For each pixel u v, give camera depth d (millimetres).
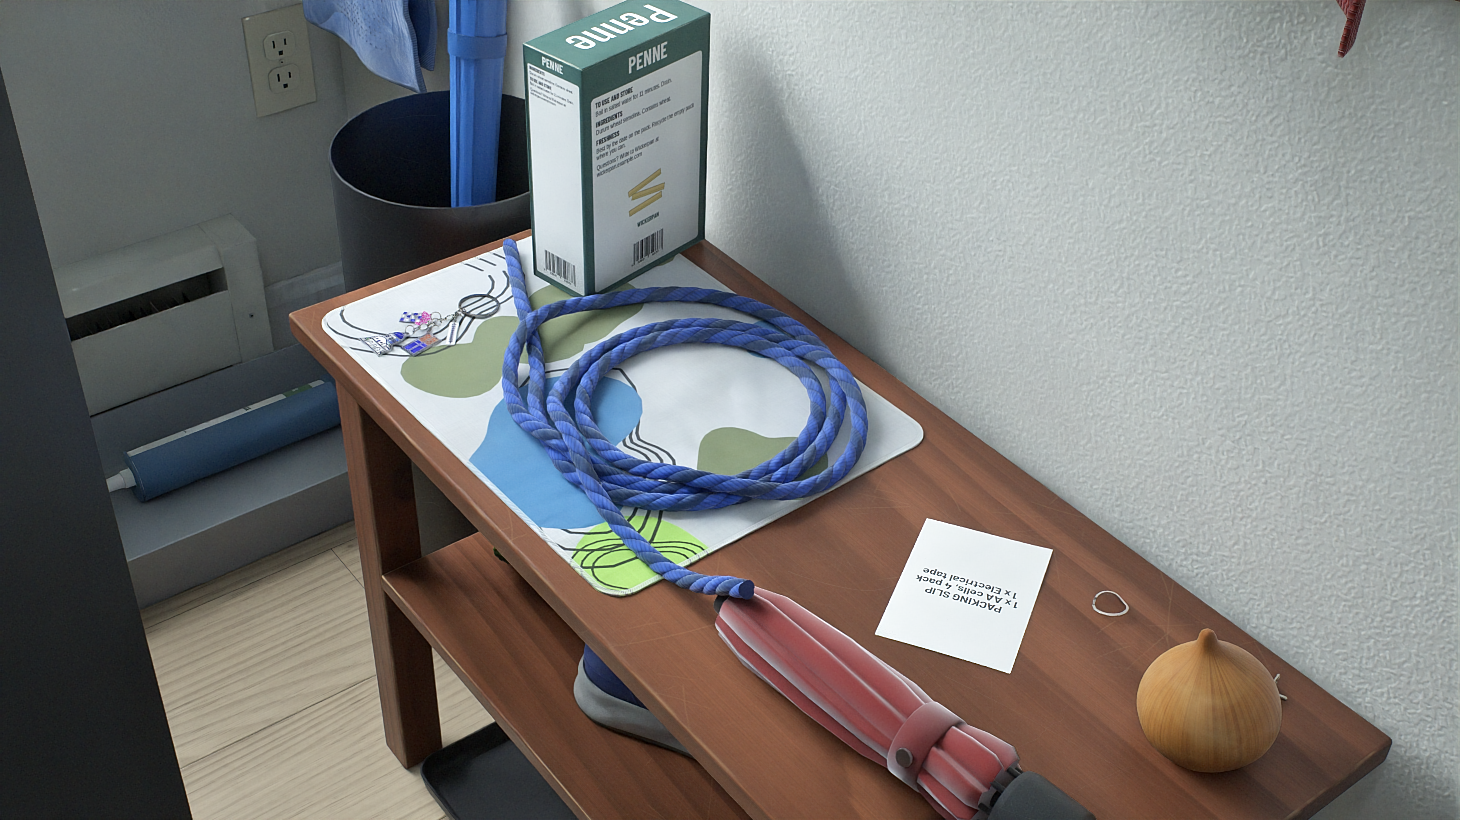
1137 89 927
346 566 1665
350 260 1367
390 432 1120
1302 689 944
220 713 1508
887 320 1189
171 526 1700
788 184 1227
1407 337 843
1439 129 787
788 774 884
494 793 1443
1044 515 1056
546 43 1138
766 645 909
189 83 1718
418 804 1434
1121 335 1005
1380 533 901
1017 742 907
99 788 779
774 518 1043
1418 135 797
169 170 1754
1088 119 964
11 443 665
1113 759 899
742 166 1266
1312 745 912
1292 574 963
